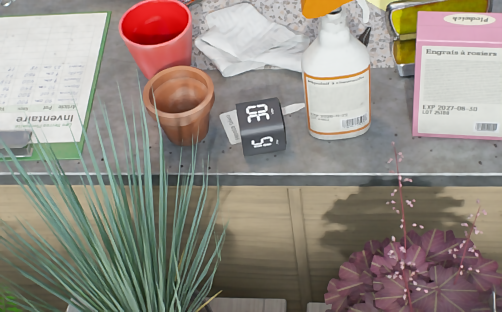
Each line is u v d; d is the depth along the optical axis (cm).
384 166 128.7
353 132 131.5
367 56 122.8
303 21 148.7
